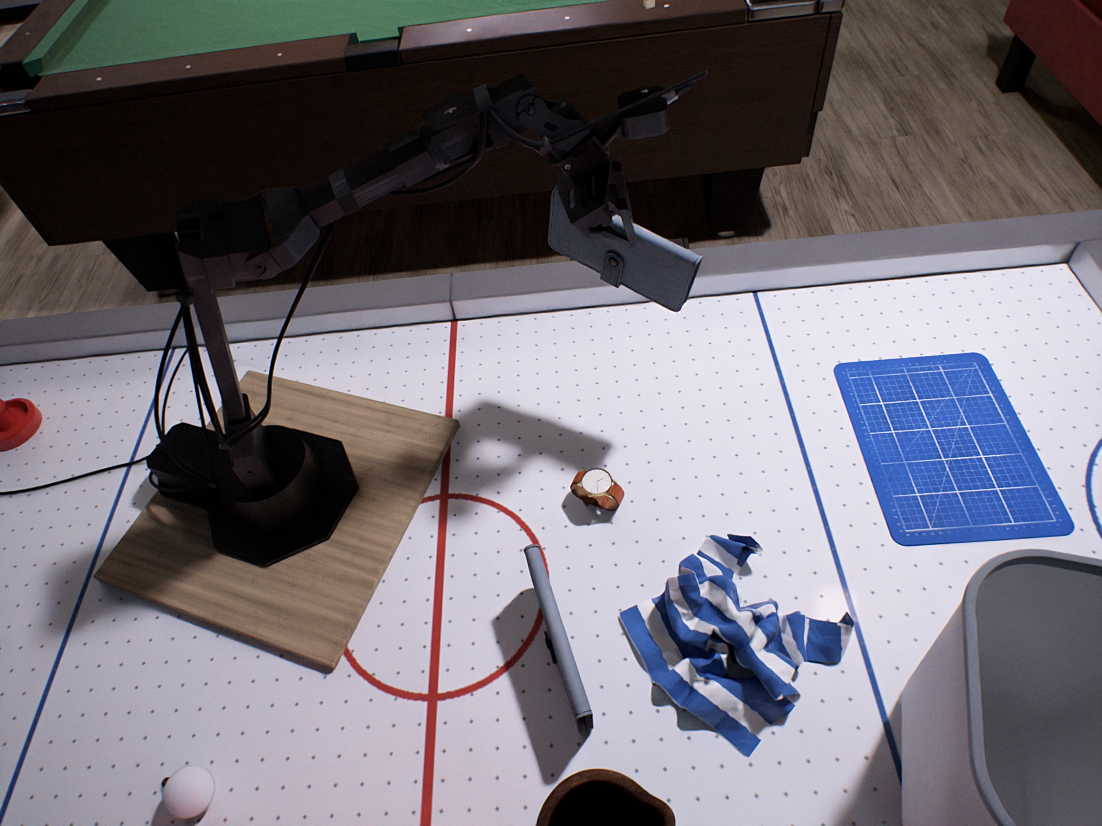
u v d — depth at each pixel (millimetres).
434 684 855
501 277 1210
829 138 2719
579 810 728
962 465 951
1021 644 713
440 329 1215
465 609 908
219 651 909
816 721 784
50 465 1128
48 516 1068
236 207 729
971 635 570
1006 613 682
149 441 1135
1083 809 645
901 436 988
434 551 962
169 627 937
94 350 1261
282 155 2030
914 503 926
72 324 1260
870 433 997
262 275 700
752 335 1132
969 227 1162
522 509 987
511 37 1791
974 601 586
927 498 928
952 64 2938
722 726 785
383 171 704
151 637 931
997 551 877
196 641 921
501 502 997
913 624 836
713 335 1141
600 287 1176
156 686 890
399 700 848
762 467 985
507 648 872
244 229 706
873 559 889
